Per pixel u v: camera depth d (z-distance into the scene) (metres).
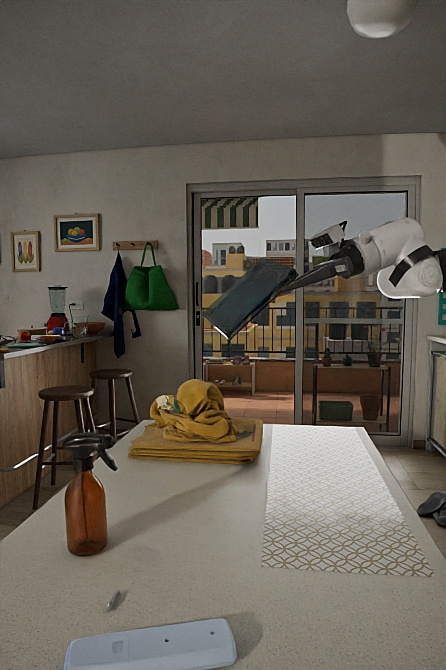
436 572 0.611
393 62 2.142
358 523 0.758
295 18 1.805
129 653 0.444
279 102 2.624
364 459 1.069
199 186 3.385
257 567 0.635
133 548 0.686
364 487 0.907
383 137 3.121
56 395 2.333
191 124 2.960
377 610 0.537
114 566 0.637
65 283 3.592
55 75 2.259
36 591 0.575
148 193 3.418
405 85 2.380
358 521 0.765
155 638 0.466
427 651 0.466
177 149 3.352
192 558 0.659
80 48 2.013
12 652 0.467
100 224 3.500
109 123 2.920
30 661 0.456
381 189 3.197
